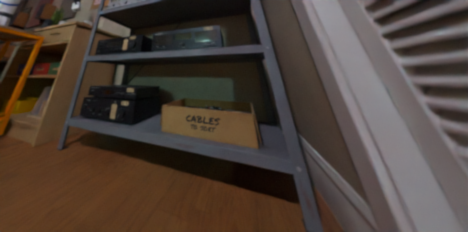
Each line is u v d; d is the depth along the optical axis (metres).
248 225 0.395
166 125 0.662
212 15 1.221
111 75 1.374
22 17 2.673
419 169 0.227
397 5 0.230
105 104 0.830
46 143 0.861
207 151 0.530
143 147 0.824
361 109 0.274
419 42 0.210
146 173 0.603
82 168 0.631
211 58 1.028
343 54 0.314
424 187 0.219
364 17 0.288
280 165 0.445
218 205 0.456
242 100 0.923
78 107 1.063
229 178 0.578
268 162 0.457
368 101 0.274
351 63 0.304
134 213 0.426
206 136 0.582
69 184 0.538
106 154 0.747
